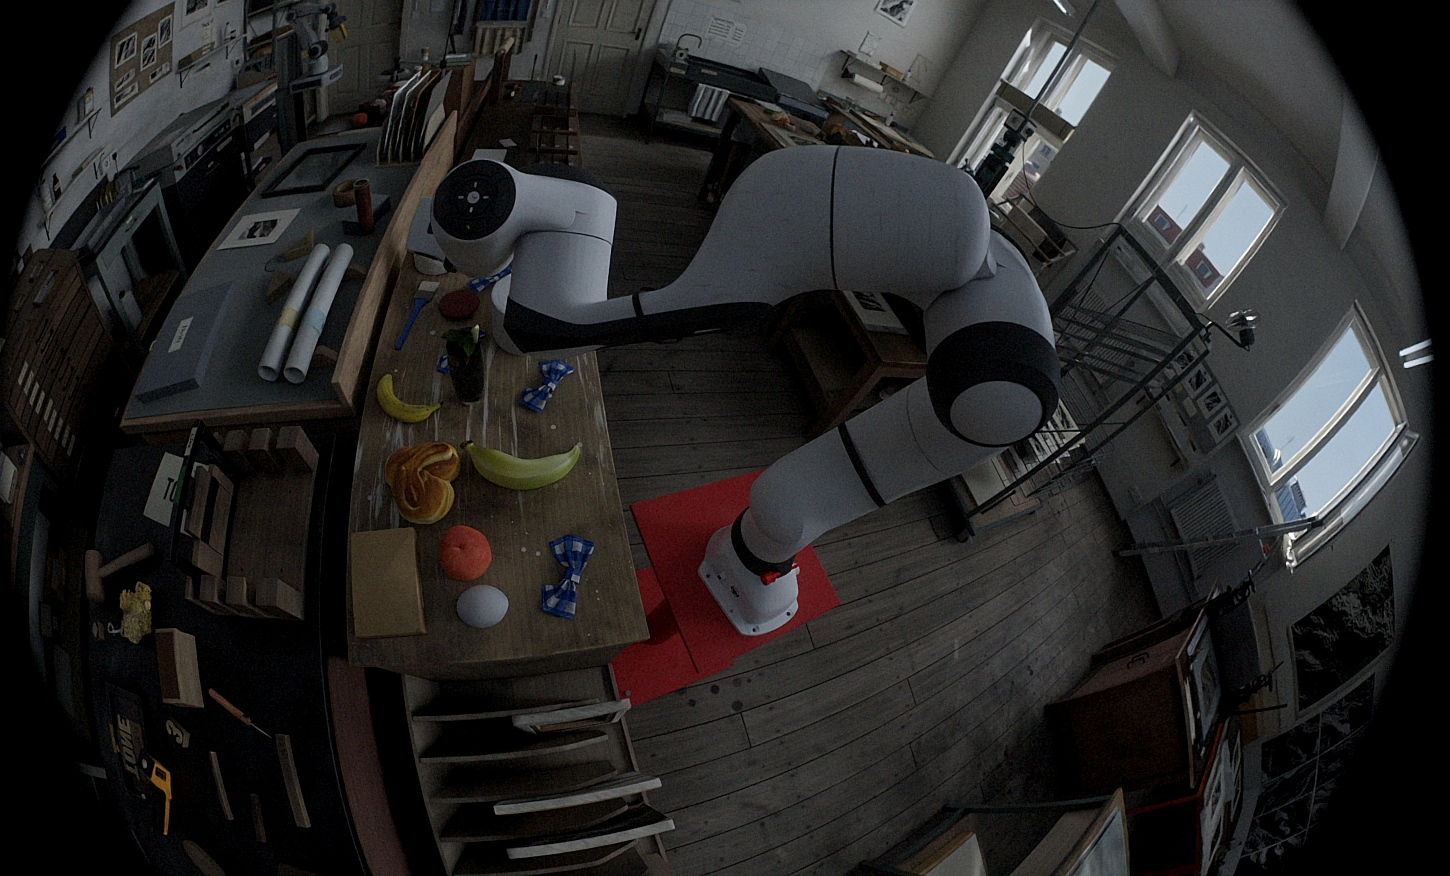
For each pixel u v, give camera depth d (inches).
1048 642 79.60
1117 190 105.62
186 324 20.56
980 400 10.18
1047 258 127.66
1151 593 106.14
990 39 133.35
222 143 44.97
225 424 21.62
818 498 19.74
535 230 13.76
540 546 26.66
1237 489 76.13
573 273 14.42
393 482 23.61
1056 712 65.66
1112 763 47.84
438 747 27.80
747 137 140.34
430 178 45.69
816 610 33.21
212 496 15.51
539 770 33.34
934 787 54.49
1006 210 161.50
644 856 30.71
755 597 29.19
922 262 10.10
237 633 14.74
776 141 90.67
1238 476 76.01
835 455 19.59
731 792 48.38
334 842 10.81
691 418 82.37
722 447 80.99
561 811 27.88
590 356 36.62
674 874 24.67
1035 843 48.49
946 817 51.20
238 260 27.80
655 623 50.05
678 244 114.06
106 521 9.91
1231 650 43.11
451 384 30.64
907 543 82.54
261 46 53.44
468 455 28.19
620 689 52.34
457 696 34.64
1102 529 114.22
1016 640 77.22
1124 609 96.67
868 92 173.95
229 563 16.26
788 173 10.36
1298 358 47.76
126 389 31.74
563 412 32.75
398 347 30.20
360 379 28.72
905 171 9.39
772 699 58.01
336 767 13.99
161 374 17.39
